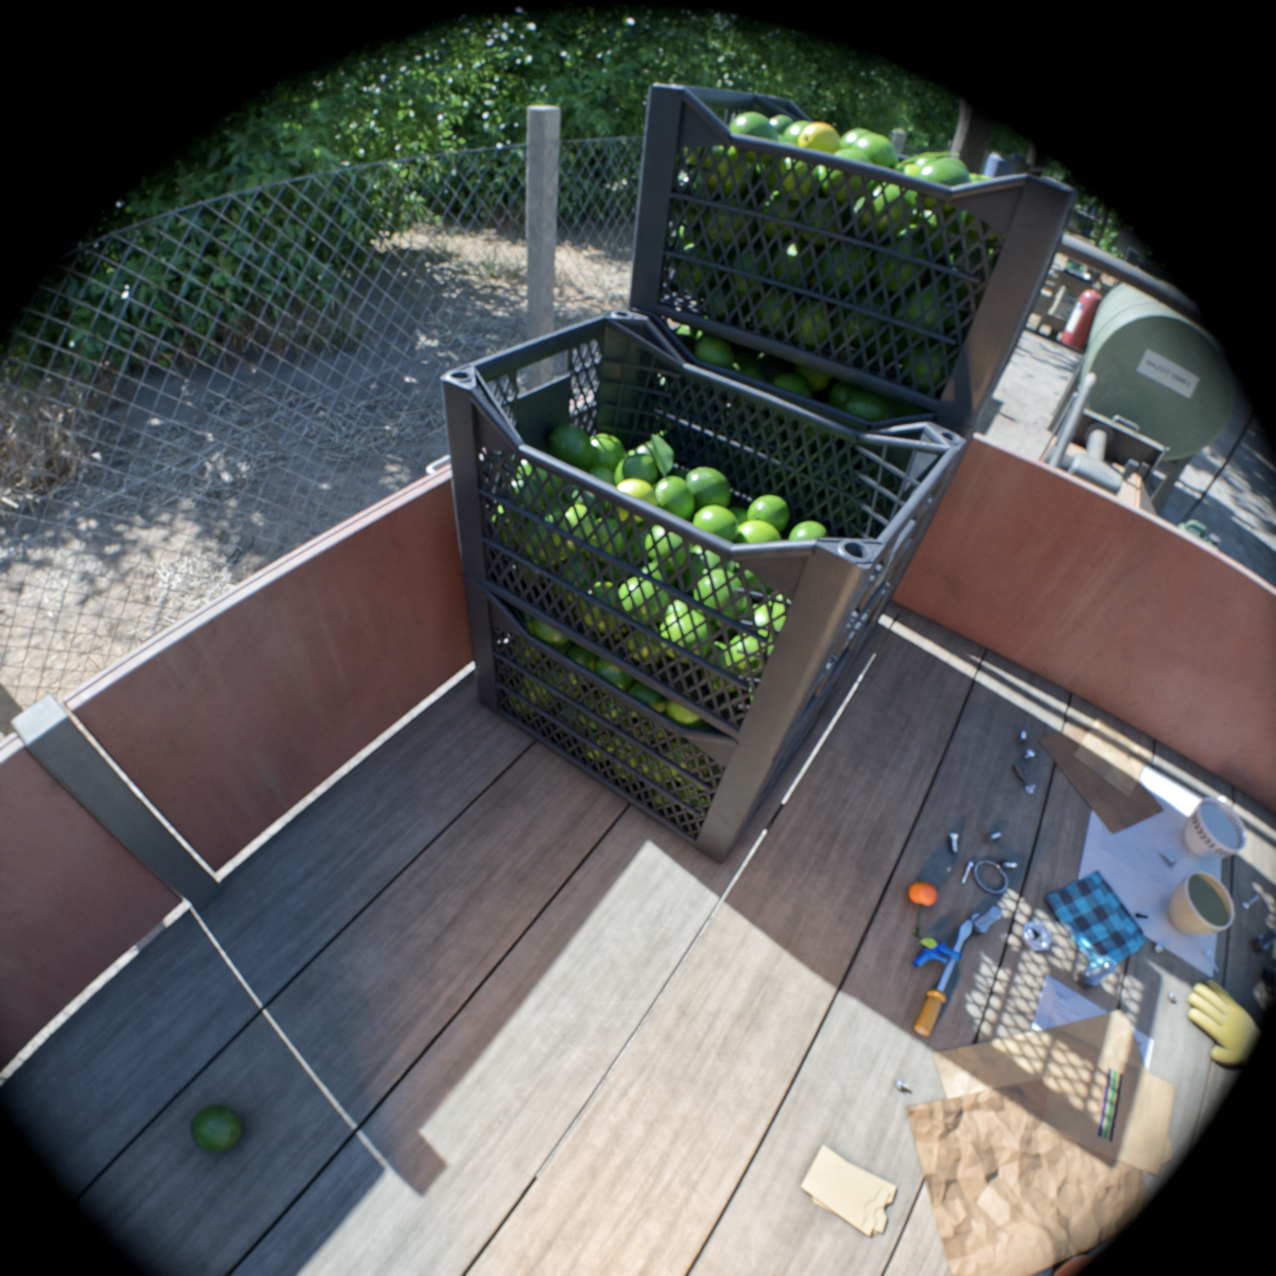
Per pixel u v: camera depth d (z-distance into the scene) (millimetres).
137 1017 774
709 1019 848
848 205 716
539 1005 843
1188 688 1141
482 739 1112
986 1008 882
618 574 876
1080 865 1040
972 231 628
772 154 663
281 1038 783
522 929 907
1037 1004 882
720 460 941
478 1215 682
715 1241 682
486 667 1054
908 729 1206
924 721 1223
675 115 686
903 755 1165
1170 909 964
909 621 1411
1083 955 929
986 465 1145
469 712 1147
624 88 5487
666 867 985
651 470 861
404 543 902
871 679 1283
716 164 710
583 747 1040
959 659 1346
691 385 893
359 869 942
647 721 932
